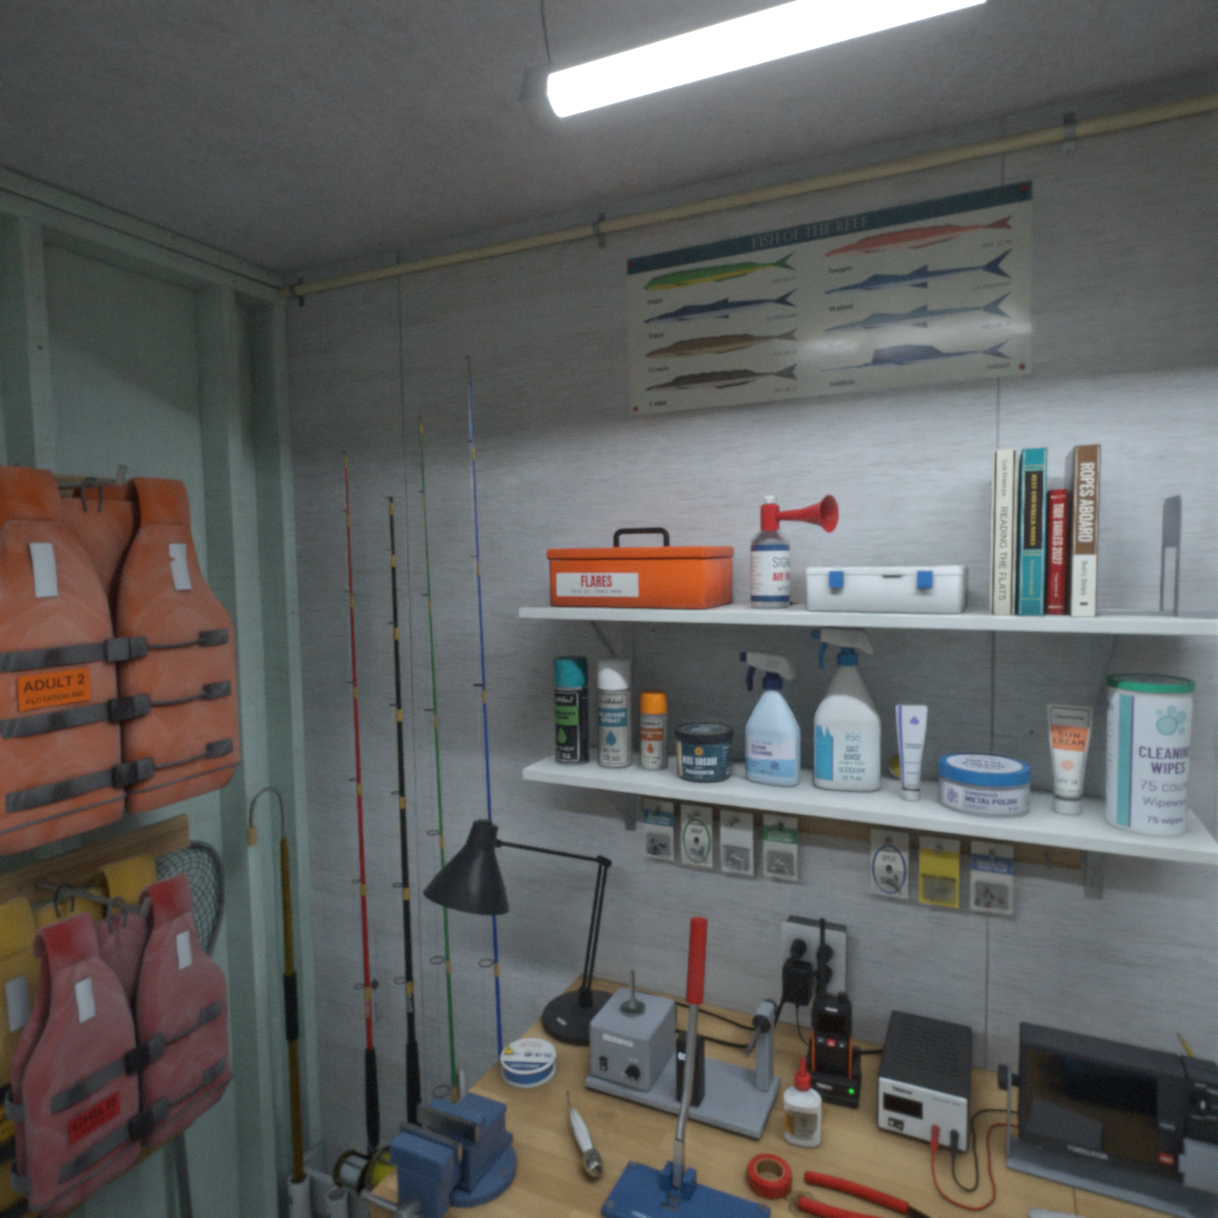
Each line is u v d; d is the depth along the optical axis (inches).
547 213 63.26
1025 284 50.03
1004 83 46.41
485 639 69.28
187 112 48.23
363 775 76.33
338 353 73.95
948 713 53.81
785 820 57.25
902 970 56.29
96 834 64.33
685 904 63.03
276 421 75.85
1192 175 46.16
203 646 55.70
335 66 43.91
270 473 76.65
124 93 46.17
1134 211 47.45
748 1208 42.59
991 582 45.20
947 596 46.22
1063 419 49.75
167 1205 70.54
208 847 72.74
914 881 55.52
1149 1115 42.49
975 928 54.05
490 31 41.15
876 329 53.92
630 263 60.85
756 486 58.25
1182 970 49.16
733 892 61.25
